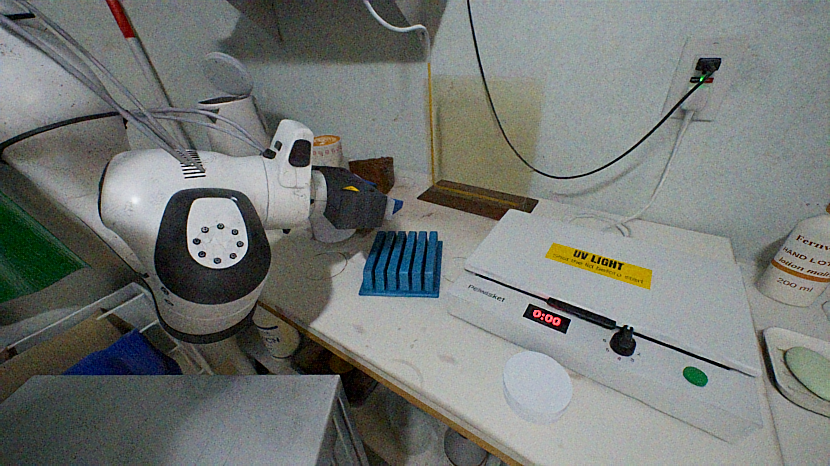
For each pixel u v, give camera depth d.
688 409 0.292
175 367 0.925
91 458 0.316
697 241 0.538
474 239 0.577
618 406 0.322
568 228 0.485
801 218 0.491
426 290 0.463
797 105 0.438
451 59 0.667
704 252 0.514
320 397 0.356
